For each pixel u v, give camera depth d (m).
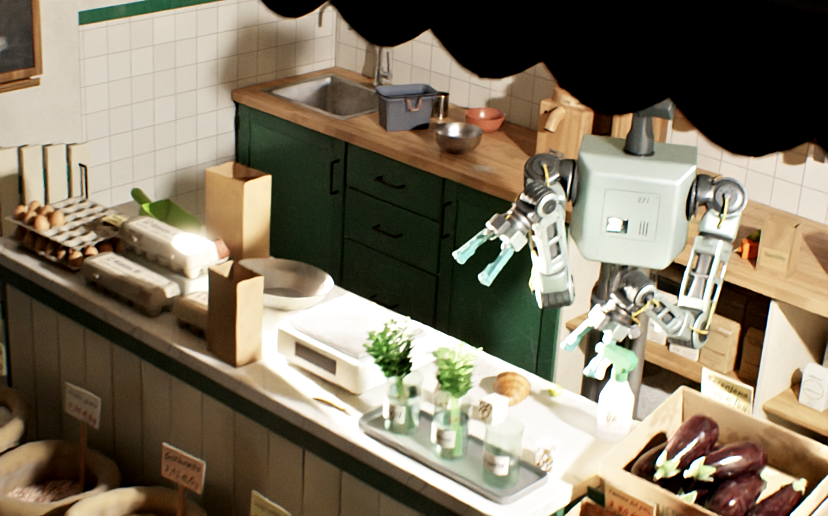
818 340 4.650
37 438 4.309
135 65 5.371
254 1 5.695
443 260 5.204
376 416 3.357
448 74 5.707
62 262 3.989
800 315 4.494
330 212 5.555
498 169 5.074
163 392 3.804
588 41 1.415
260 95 5.695
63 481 3.981
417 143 5.278
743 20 1.296
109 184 5.451
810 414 4.442
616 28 1.389
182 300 3.700
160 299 3.750
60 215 4.065
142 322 3.739
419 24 1.557
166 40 5.440
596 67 1.416
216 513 3.779
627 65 1.391
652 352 4.766
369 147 5.297
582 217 3.723
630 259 3.732
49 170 5.128
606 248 3.733
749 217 4.785
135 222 3.956
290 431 3.448
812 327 4.586
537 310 4.972
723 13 1.307
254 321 3.535
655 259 3.719
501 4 1.475
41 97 5.121
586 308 5.012
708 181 3.665
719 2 1.307
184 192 5.733
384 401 3.432
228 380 3.520
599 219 3.708
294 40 5.913
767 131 1.307
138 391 3.881
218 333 3.567
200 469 3.552
